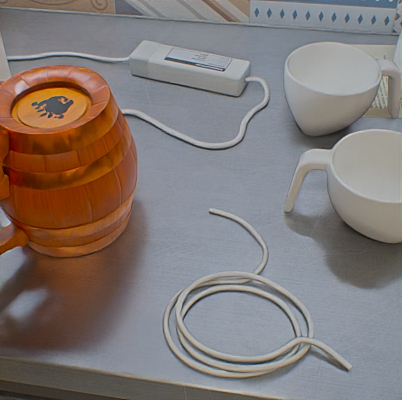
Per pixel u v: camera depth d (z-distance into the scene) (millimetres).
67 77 597
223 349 546
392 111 765
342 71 770
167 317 565
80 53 887
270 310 574
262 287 593
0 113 555
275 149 737
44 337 559
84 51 902
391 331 556
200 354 536
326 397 512
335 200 601
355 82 764
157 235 643
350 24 917
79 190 557
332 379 523
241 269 609
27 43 921
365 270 605
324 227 647
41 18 974
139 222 657
